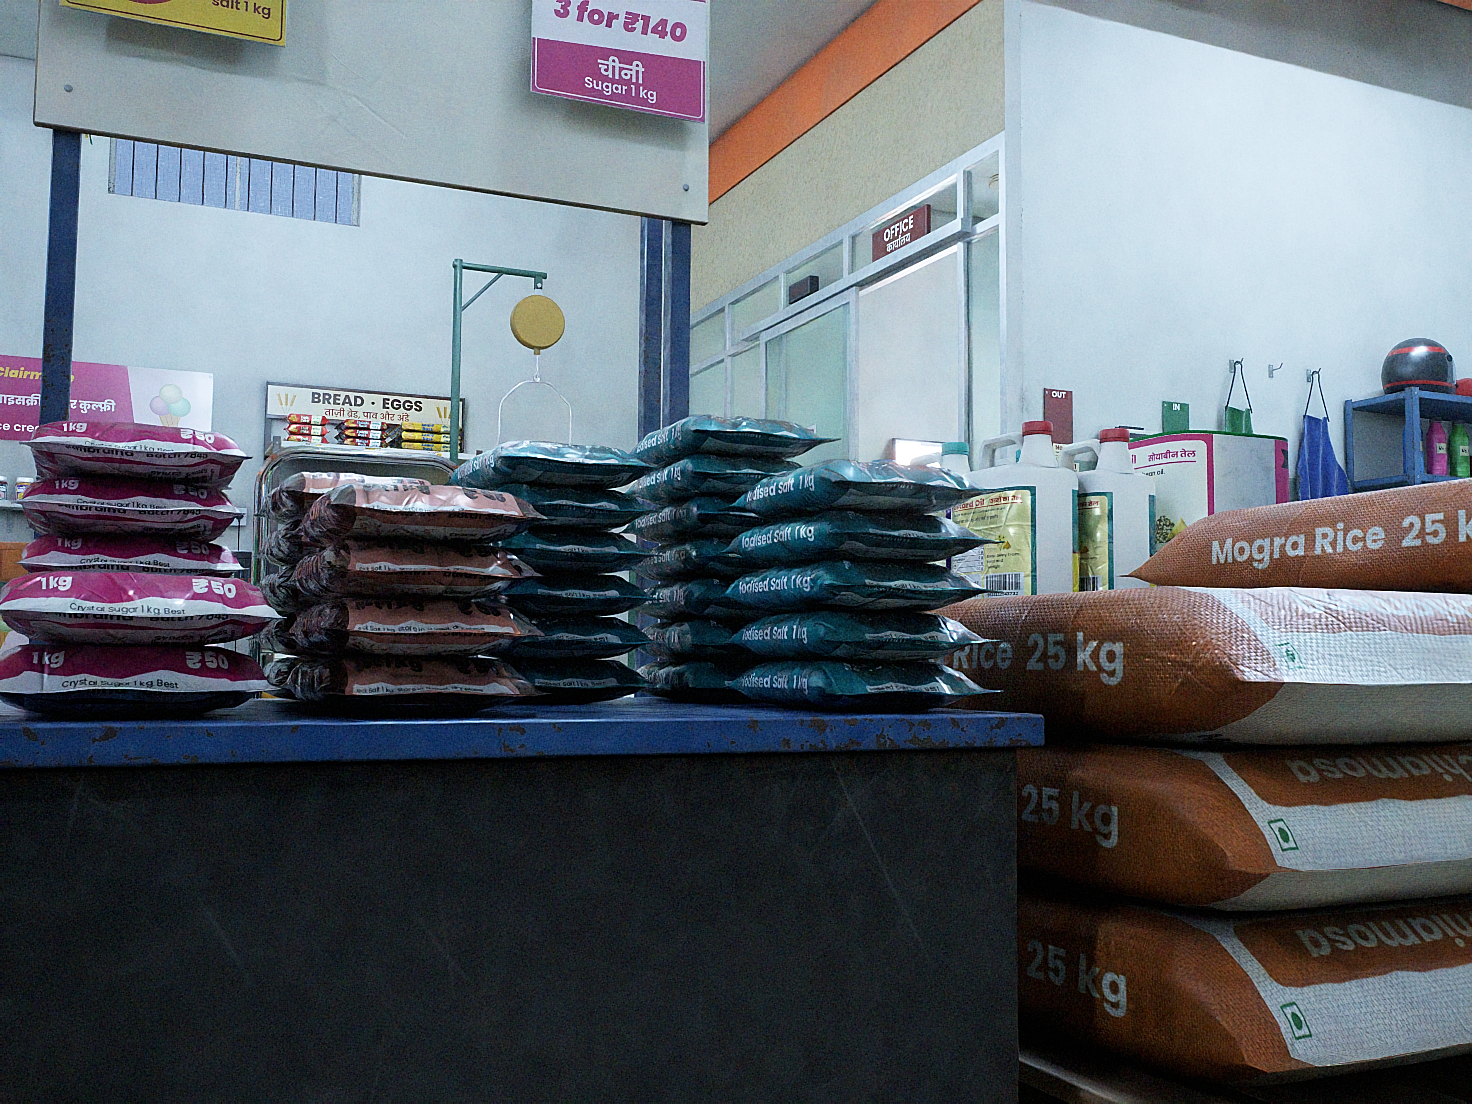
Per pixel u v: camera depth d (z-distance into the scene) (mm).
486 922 882
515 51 1584
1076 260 5106
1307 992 1039
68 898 785
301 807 840
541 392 7660
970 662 1323
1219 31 5474
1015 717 1042
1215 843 1014
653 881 930
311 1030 835
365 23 1515
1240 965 1046
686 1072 931
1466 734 1190
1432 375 5435
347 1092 841
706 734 937
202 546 1109
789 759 978
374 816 858
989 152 5220
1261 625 1060
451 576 913
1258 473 2120
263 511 1276
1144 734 1164
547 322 5200
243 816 826
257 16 1436
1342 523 1557
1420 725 1133
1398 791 1118
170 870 808
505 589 953
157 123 1420
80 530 1078
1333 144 5694
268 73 1469
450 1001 870
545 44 1565
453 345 5062
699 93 1640
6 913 772
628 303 7908
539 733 889
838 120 6364
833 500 1063
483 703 923
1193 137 5381
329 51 1497
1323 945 1090
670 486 1331
